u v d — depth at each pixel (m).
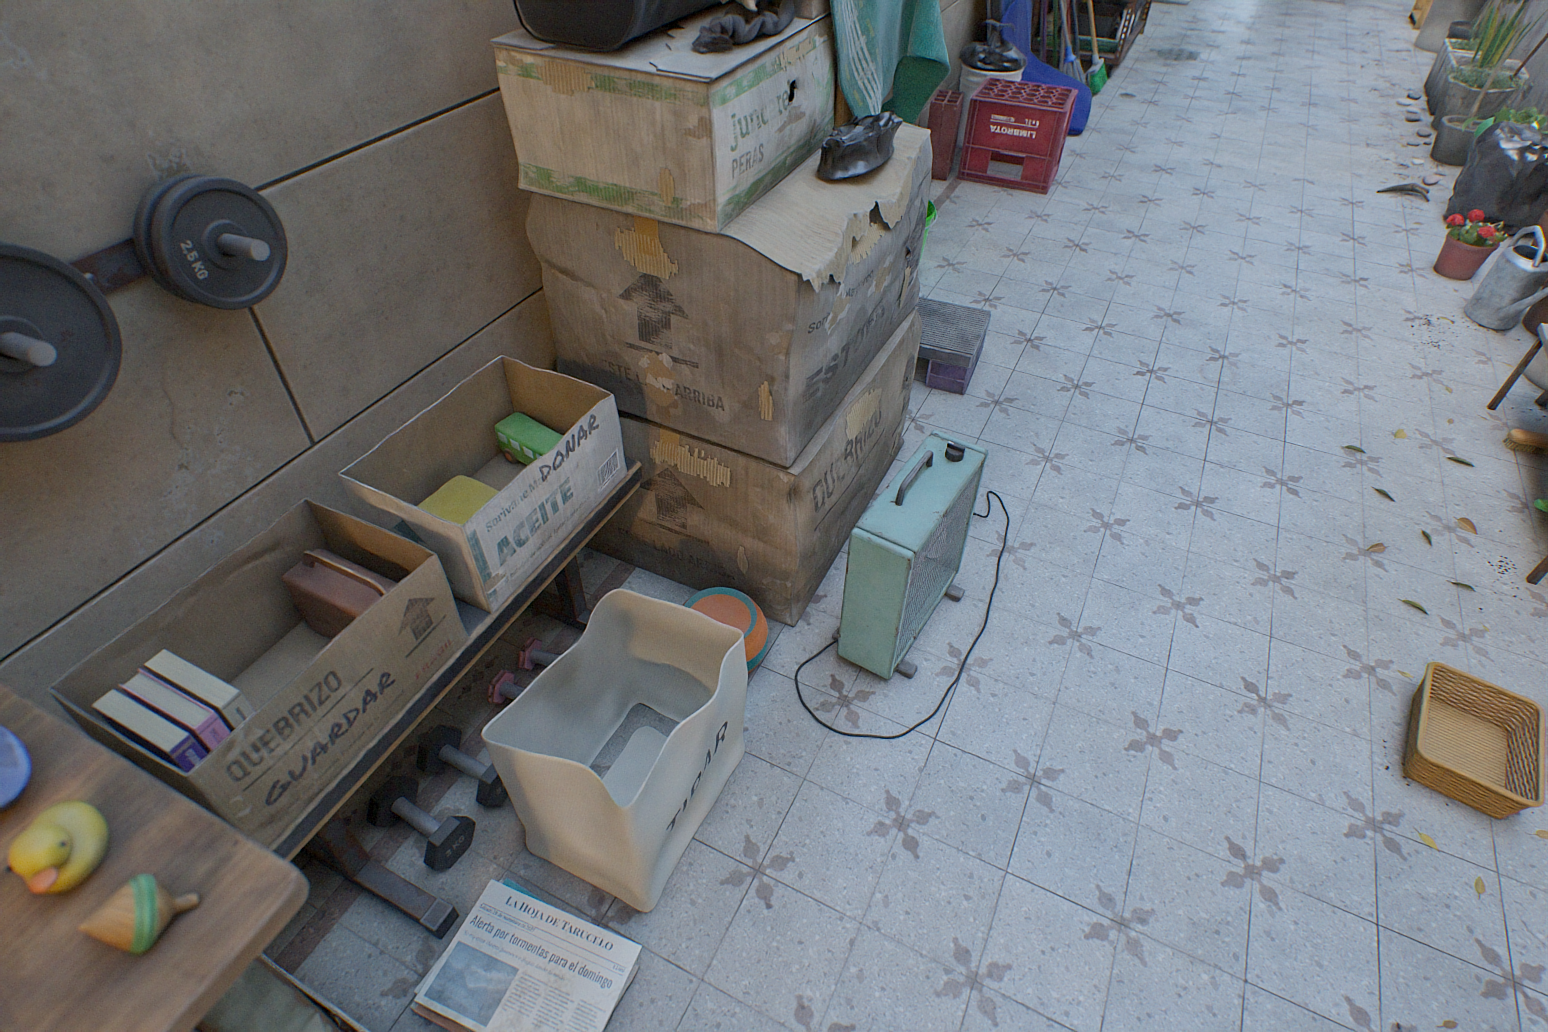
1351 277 3.172
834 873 1.491
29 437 0.936
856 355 1.693
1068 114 3.684
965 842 1.536
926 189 1.789
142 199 1.025
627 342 1.582
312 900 1.444
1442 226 3.517
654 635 1.547
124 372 1.097
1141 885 1.484
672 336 1.519
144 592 1.216
